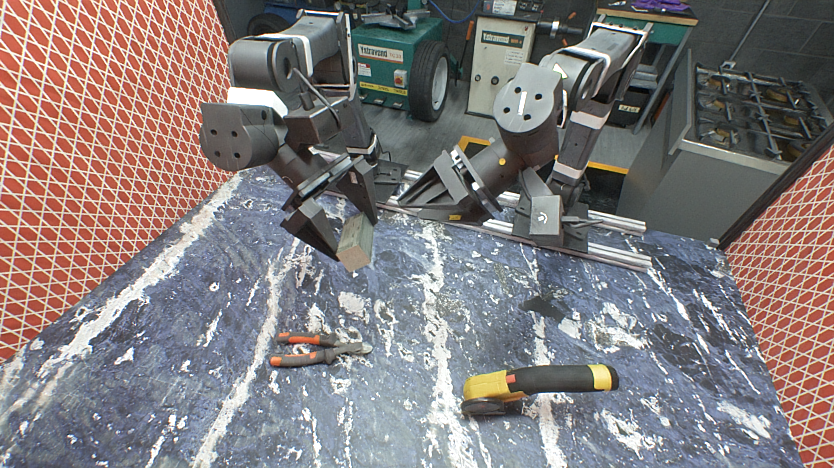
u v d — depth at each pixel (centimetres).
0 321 60.9
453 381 63.1
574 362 66.4
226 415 57.9
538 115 32.5
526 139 34.4
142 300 72.6
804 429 57.0
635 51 51.4
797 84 170.3
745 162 125.1
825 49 261.6
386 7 324.9
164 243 83.7
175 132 82.9
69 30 60.1
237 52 39.8
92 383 60.7
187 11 78.6
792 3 250.4
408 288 77.0
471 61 352.2
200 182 92.9
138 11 69.4
